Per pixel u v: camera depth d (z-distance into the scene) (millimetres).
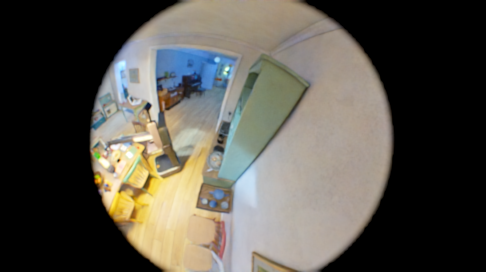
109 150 386
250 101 417
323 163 219
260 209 455
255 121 497
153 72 1230
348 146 145
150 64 997
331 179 173
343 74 146
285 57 634
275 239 240
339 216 96
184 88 3566
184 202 1221
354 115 130
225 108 1990
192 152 2069
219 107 4363
